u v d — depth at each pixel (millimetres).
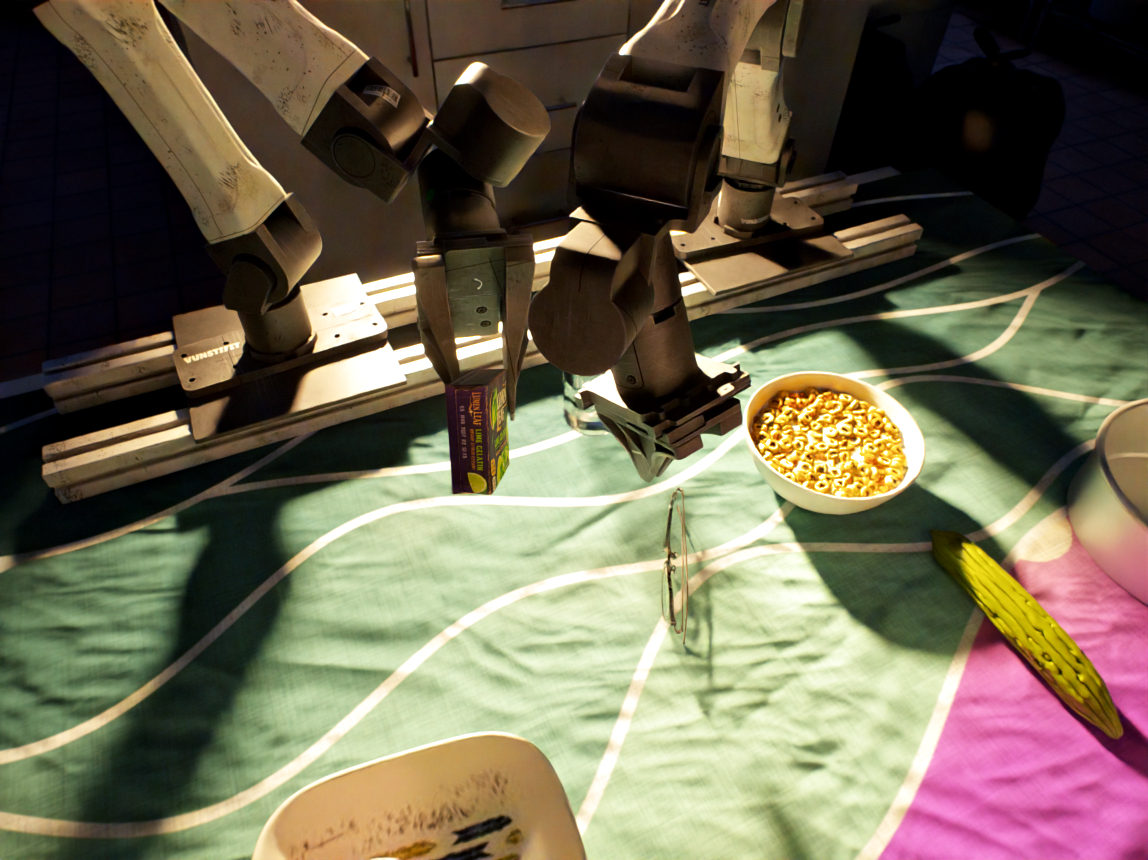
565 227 2008
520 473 733
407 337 868
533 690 584
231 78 1460
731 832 518
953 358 862
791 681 593
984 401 814
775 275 885
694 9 453
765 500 716
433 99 1642
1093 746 563
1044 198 2588
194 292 2138
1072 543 689
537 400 802
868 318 909
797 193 1027
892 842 516
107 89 585
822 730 567
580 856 466
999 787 542
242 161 638
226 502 702
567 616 628
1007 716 577
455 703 576
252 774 538
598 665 599
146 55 568
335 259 1802
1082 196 2602
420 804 507
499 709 573
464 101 535
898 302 932
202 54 1414
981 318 913
